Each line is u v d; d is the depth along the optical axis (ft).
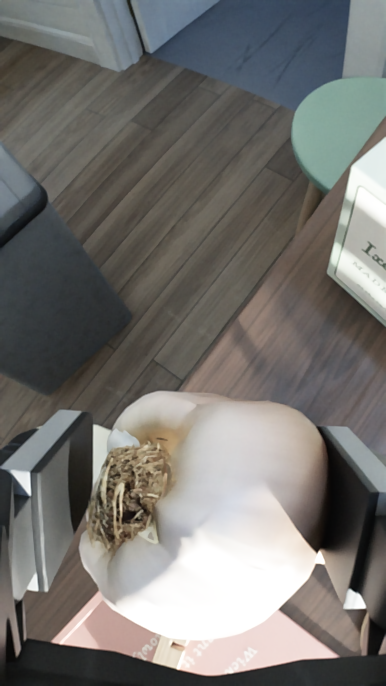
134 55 5.500
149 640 0.915
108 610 0.948
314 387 1.032
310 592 0.903
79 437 0.299
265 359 1.069
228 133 4.978
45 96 5.705
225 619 0.251
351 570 0.223
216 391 1.066
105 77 5.616
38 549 0.225
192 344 4.314
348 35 3.150
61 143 5.357
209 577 0.247
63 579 0.993
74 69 5.788
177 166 4.944
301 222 2.955
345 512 0.245
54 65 5.903
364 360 1.029
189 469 0.268
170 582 0.245
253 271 4.427
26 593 0.995
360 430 0.986
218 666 0.875
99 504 0.314
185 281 4.512
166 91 5.342
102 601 0.956
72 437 0.280
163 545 0.257
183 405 0.326
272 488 0.253
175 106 5.235
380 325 1.046
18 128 5.595
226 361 1.083
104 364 4.400
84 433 0.313
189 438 0.284
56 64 5.902
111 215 4.889
